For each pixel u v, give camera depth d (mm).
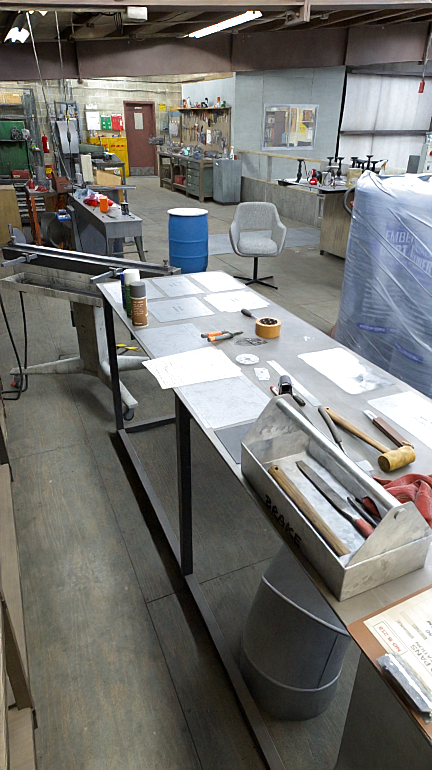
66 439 2859
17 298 5063
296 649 1464
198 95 11819
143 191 12568
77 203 5366
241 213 5448
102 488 2484
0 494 2265
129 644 1756
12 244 3235
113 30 9057
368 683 1112
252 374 1626
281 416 1155
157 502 2334
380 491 849
